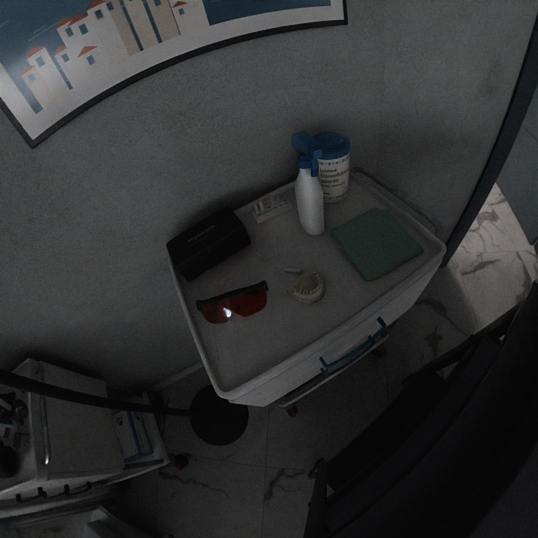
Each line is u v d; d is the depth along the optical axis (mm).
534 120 1026
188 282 545
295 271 502
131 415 942
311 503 442
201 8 265
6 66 164
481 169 762
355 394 1084
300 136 379
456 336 1123
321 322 441
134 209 510
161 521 811
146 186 489
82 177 389
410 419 815
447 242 1162
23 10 127
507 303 1138
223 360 431
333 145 480
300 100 518
